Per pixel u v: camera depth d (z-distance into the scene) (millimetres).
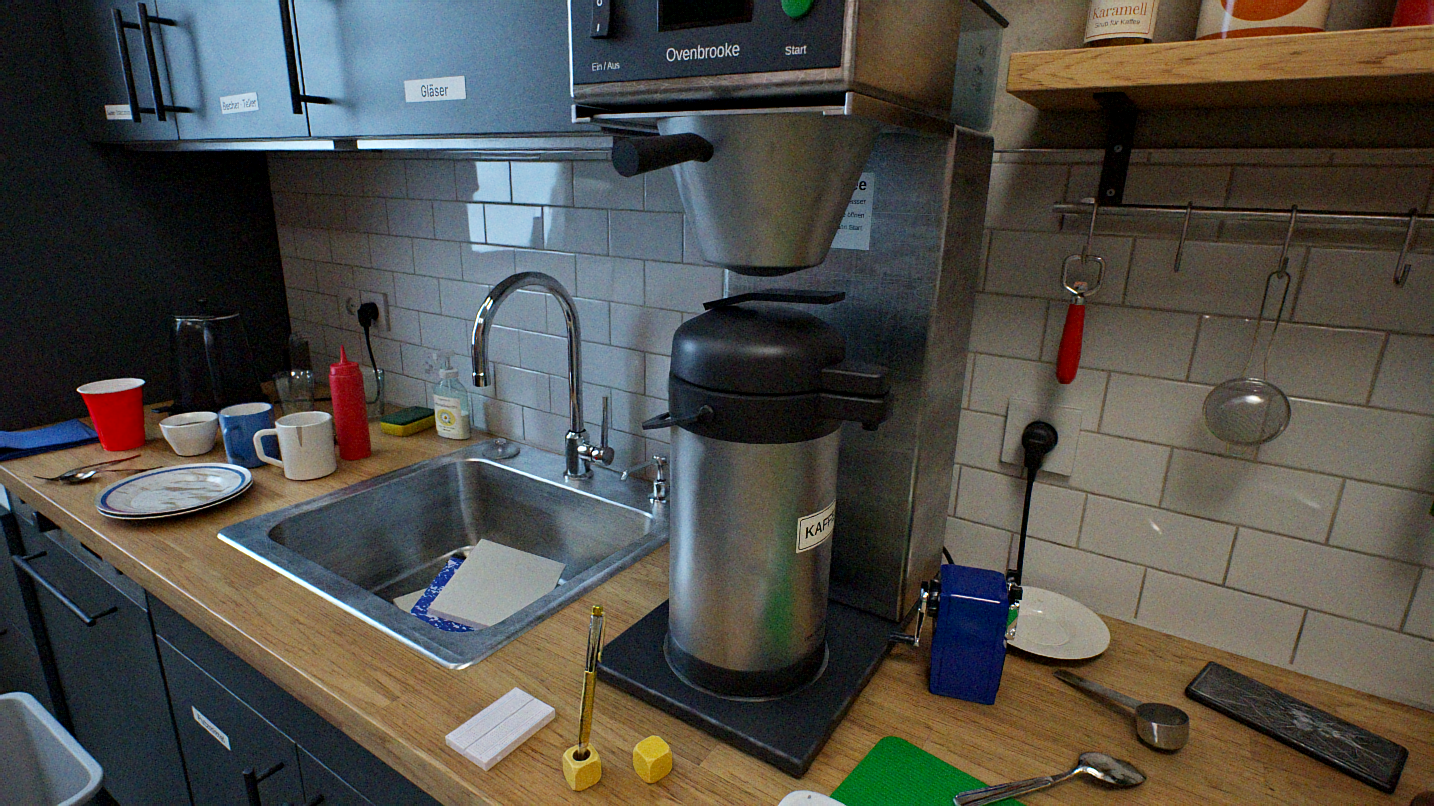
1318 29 591
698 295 1111
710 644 688
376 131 921
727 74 508
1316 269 706
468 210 1352
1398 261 640
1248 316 744
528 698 703
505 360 1390
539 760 641
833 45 462
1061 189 810
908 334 732
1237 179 724
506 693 723
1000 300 872
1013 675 770
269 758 961
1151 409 811
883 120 518
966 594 703
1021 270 852
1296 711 713
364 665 759
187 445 1285
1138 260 785
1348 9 660
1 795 1301
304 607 857
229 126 1113
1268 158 707
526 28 750
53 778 1258
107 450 1316
